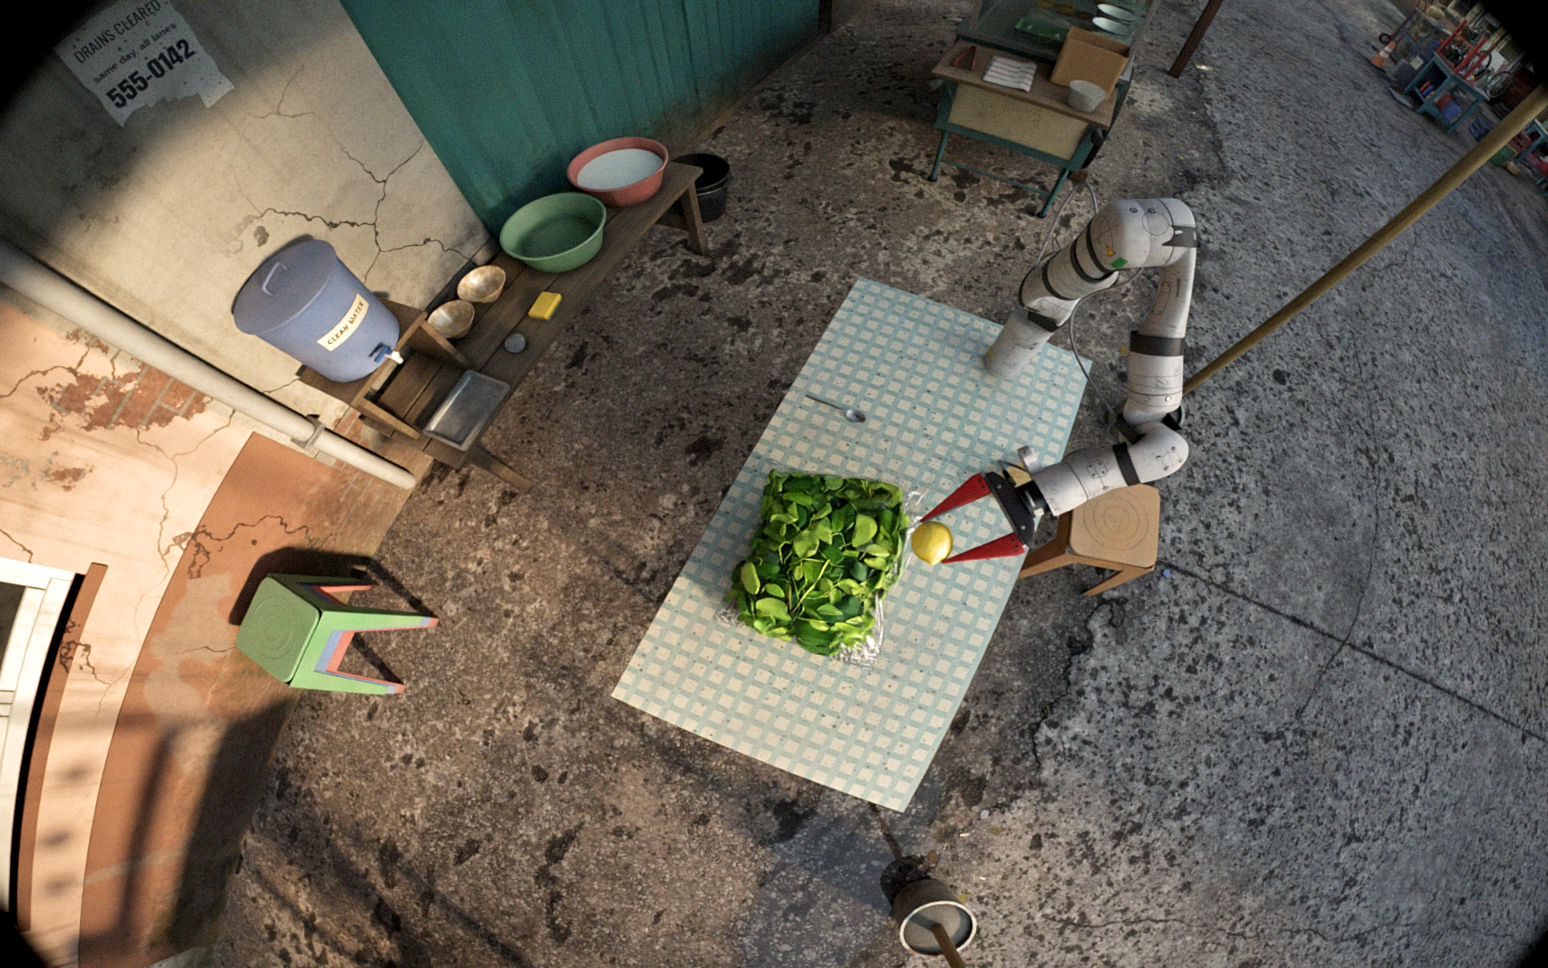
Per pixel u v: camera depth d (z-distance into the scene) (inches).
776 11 91.05
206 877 50.46
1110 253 21.91
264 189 34.66
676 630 41.82
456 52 44.24
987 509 44.37
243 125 29.01
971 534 43.78
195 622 45.95
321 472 57.80
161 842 42.70
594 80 65.67
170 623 42.62
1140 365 24.26
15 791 24.62
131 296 28.31
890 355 48.67
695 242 83.72
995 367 46.93
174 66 20.29
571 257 61.64
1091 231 23.01
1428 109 120.39
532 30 50.42
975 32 58.67
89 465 30.05
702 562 43.36
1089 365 48.42
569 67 59.96
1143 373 24.30
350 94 35.97
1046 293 33.08
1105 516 55.75
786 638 36.99
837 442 46.20
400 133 43.86
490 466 63.72
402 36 37.55
